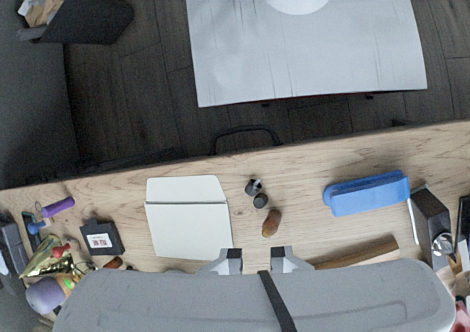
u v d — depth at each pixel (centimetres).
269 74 51.8
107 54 136.4
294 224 45.9
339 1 44.4
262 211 47.2
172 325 11.5
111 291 13.7
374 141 39.3
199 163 49.1
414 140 37.0
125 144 142.6
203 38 54.2
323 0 44.1
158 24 124.4
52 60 120.7
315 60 48.5
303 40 48.4
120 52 133.7
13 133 98.3
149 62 129.6
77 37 106.0
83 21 100.3
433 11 83.5
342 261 42.9
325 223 44.2
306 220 45.1
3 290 132.3
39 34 88.9
